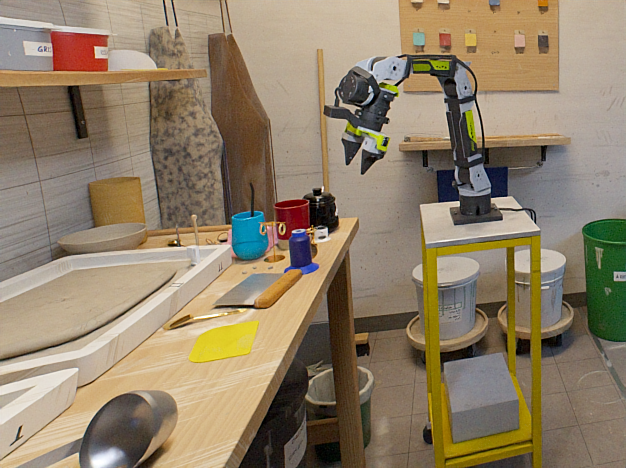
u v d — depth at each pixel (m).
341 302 1.544
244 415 0.697
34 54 0.975
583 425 1.901
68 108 1.276
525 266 2.344
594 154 2.685
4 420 0.669
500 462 1.725
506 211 1.609
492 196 2.526
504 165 2.583
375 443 1.809
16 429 0.681
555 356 2.340
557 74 2.563
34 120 1.195
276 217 1.303
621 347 2.411
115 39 1.446
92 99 1.349
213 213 1.629
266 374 0.789
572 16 2.549
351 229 1.472
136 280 1.019
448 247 1.361
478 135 2.530
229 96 1.980
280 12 2.256
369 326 2.549
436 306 1.374
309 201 1.402
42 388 0.712
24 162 1.171
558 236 2.707
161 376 0.786
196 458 0.627
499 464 1.716
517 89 2.528
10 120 1.151
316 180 2.393
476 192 1.517
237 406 0.715
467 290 2.258
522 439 1.529
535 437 1.526
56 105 1.246
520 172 2.607
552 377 2.188
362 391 1.731
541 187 2.645
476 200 1.510
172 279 1.072
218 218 1.644
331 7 2.299
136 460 0.634
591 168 2.693
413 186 2.496
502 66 2.495
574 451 1.773
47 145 1.219
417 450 1.778
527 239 1.428
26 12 1.206
